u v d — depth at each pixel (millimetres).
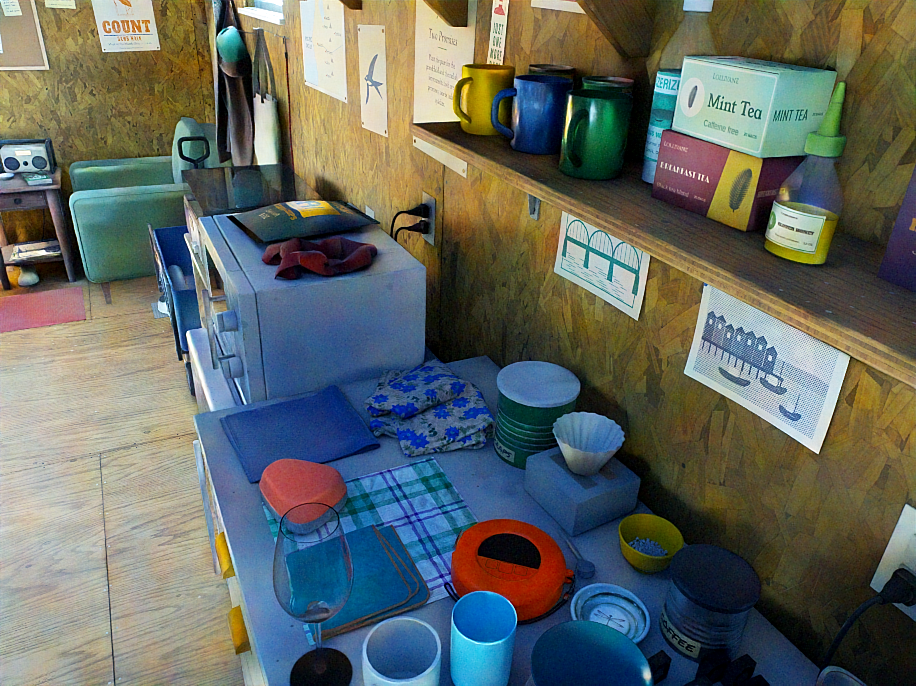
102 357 3184
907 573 690
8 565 2070
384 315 1336
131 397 2899
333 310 1282
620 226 703
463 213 1465
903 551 701
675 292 934
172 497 2364
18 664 1781
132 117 4042
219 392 1415
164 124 4132
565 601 886
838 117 569
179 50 3999
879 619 743
